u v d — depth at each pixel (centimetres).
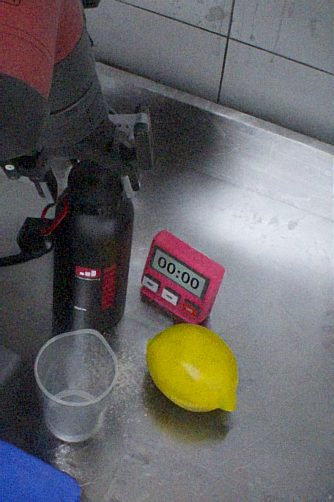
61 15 92.3
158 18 131.1
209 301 129.1
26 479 105.8
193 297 129.6
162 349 123.0
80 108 102.2
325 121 132.5
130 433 124.9
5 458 106.8
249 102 135.2
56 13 88.7
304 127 134.5
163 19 130.9
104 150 109.6
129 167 111.9
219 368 121.5
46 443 124.1
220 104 137.3
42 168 111.7
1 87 81.4
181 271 128.7
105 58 139.2
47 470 106.1
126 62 138.3
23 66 83.5
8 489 105.2
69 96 100.0
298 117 133.7
